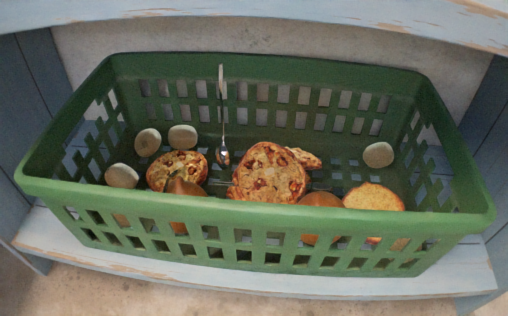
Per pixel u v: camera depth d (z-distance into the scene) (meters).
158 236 0.313
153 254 0.356
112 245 0.353
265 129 0.512
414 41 0.398
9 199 0.369
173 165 0.459
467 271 0.359
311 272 0.351
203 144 0.514
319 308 0.446
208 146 0.511
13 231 0.376
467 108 0.470
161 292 0.457
